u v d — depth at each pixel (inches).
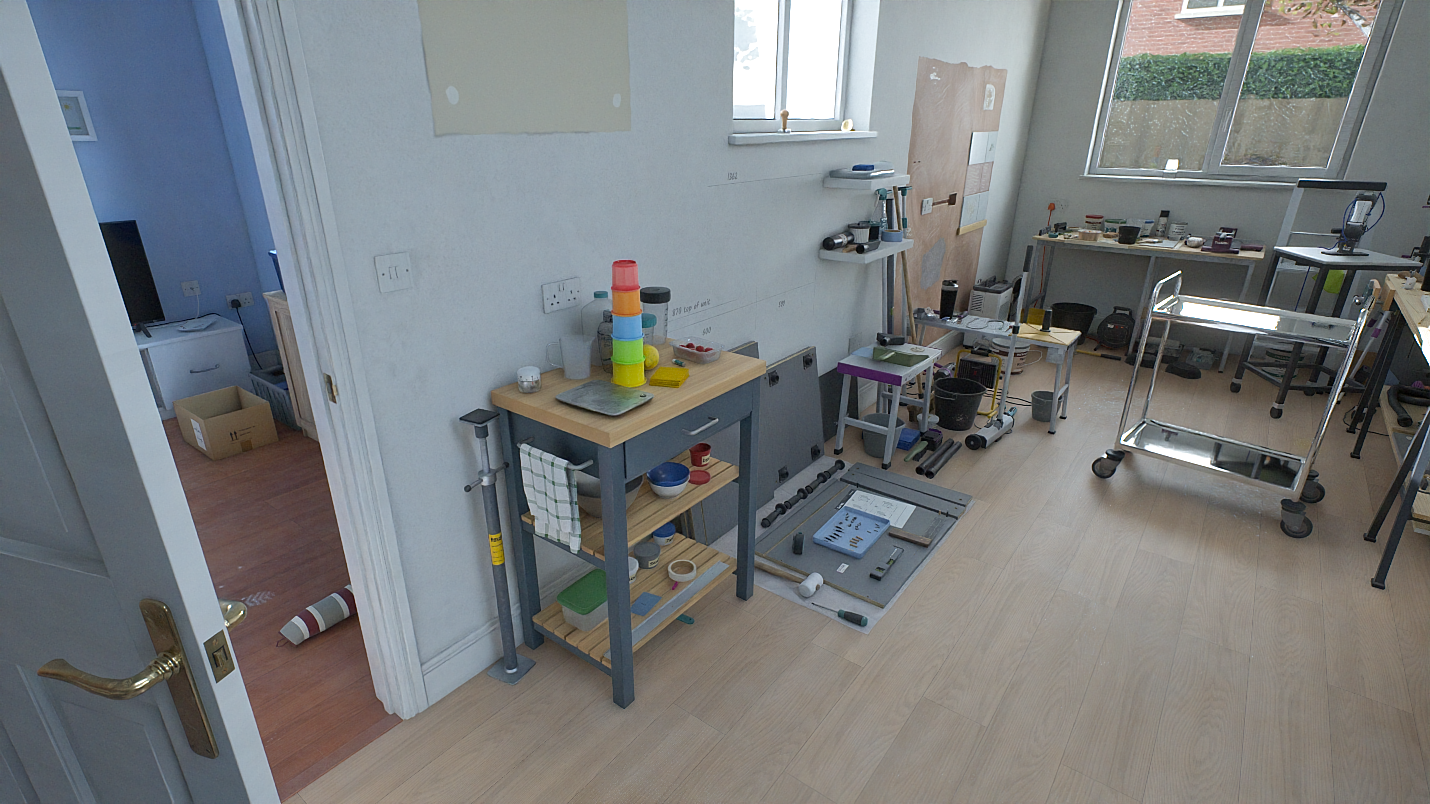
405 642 76.60
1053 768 74.04
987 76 178.50
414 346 69.93
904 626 94.36
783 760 74.73
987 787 71.89
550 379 80.60
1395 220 175.76
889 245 134.60
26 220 25.21
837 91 134.33
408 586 75.98
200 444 140.78
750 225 111.07
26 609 35.10
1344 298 163.47
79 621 34.07
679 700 82.29
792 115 124.74
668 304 99.58
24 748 40.83
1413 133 169.60
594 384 77.15
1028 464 138.41
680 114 92.49
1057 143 214.53
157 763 37.25
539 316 81.59
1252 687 84.75
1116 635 92.99
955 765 74.28
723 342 112.69
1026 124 214.24
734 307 112.86
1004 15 177.87
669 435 75.33
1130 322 199.13
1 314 28.10
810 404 135.58
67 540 32.50
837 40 130.73
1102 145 213.21
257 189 164.26
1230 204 194.01
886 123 140.17
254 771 35.55
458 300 72.65
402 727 78.61
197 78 159.64
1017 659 88.77
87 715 37.54
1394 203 174.98
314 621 91.19
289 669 86.78
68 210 25.17
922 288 177.18
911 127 149.81
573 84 77.79
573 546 74.20
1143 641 91.97
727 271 109.04
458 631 83.00
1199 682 85.41
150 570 30.81
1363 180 177.04
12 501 32.26
